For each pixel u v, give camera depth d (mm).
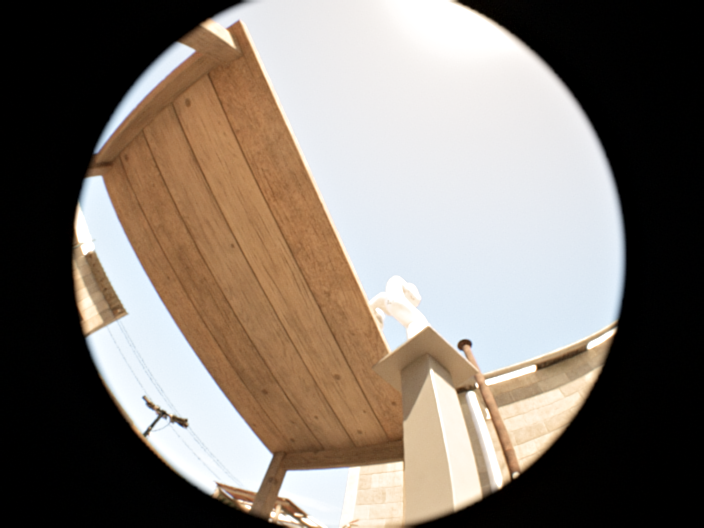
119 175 673
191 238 697
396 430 808
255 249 675
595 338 2753
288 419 871
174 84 516
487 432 2204
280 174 602
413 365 642
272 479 821
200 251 705
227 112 573
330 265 655
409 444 450
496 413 2468
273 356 782
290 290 697
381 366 676
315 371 775
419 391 549
